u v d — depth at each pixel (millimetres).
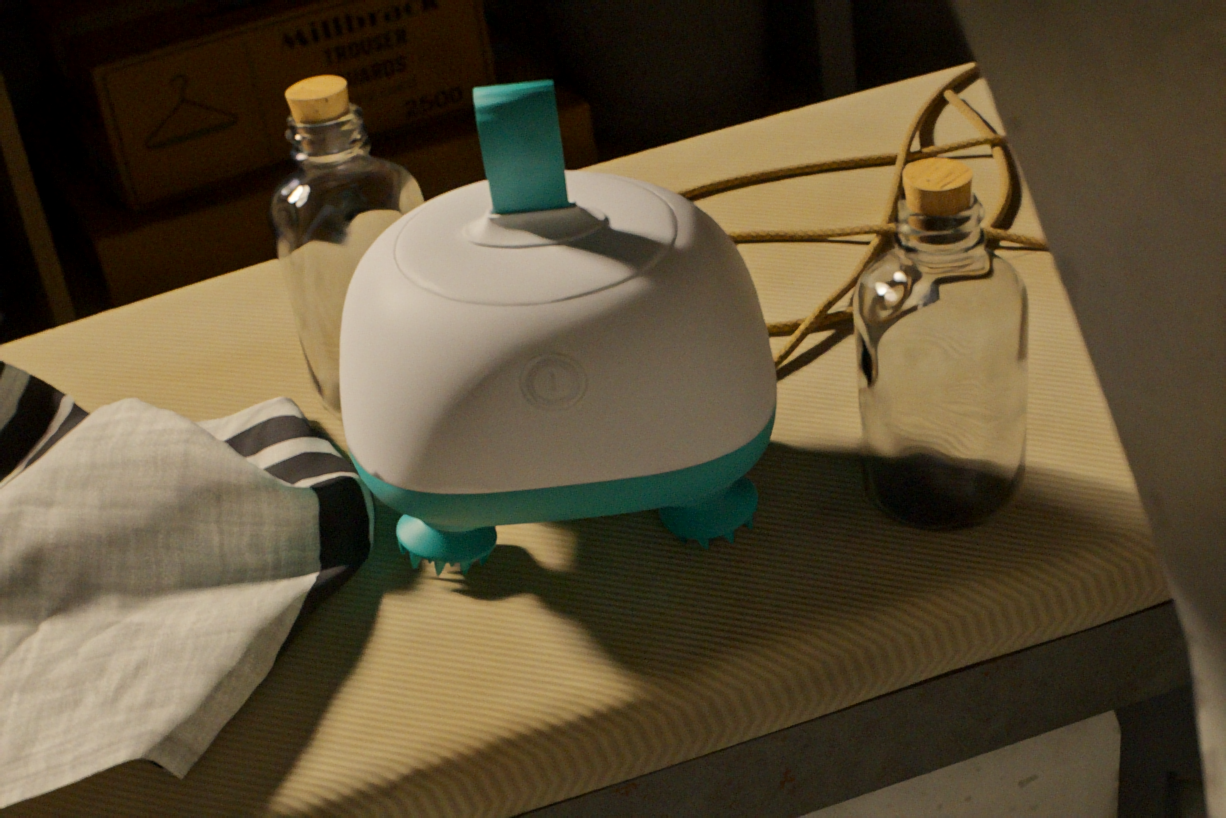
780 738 582
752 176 735
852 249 698
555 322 522
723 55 2445
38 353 699
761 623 568
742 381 541
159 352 690
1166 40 241
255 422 634
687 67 2437
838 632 567
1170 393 272
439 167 2384
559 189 534
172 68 2230
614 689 555
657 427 533
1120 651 610
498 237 538
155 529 588
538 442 531
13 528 587
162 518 588
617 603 577
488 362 523
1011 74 274
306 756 546
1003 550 584
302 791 537
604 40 2417
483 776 546
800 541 591
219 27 2237
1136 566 585
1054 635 592
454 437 531
